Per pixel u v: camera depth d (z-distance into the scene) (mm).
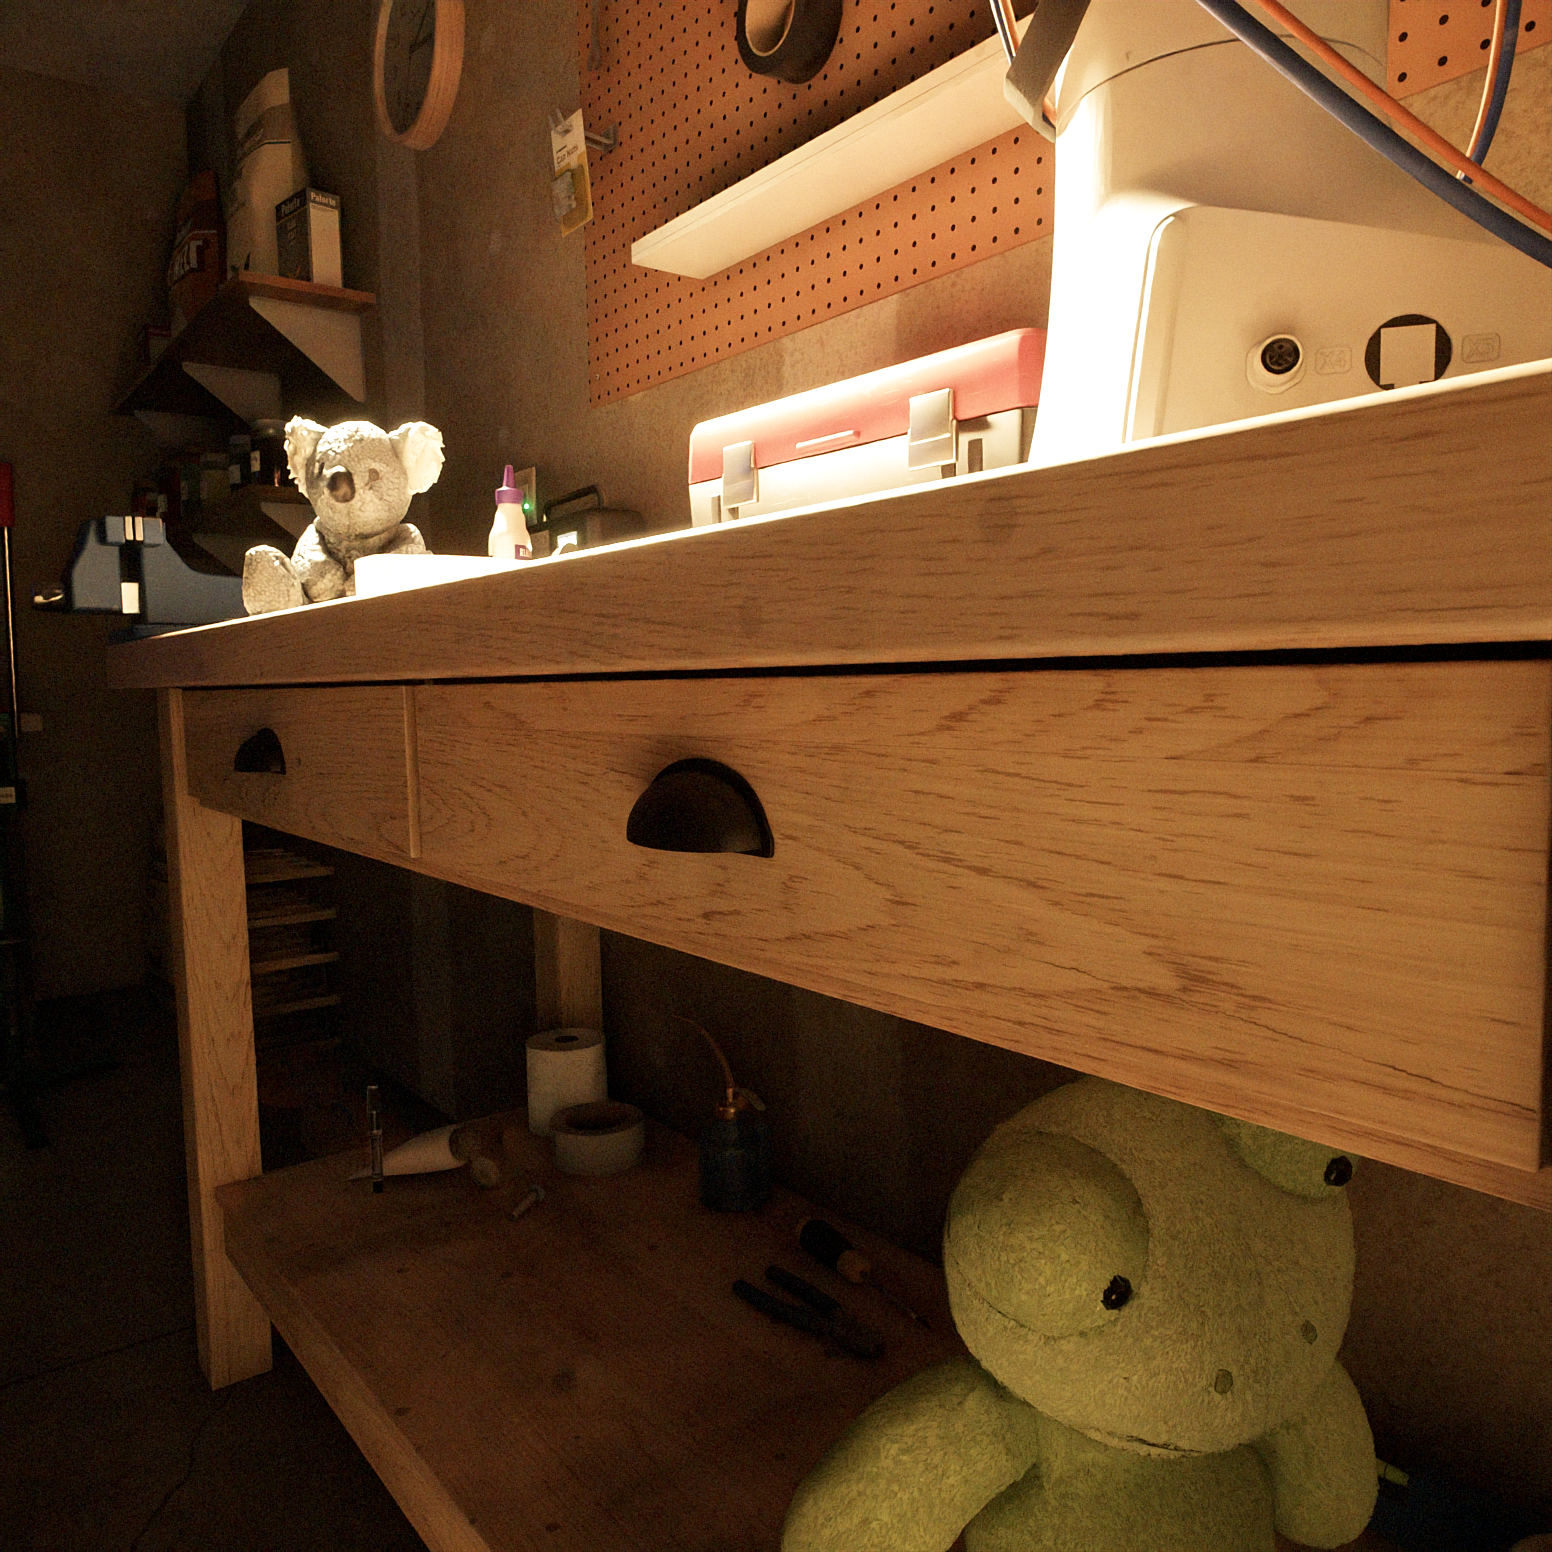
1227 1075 339
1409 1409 875
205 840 1383
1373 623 243
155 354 3108
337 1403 1095
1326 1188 554
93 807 3301
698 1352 1039
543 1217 1309
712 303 1418
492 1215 1316
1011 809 396
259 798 1122
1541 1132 278
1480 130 501
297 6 2564
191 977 1381
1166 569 280
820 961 480
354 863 2644
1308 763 314
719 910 534
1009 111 1019
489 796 718
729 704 518
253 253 2452
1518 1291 811
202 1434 1338
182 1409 1386
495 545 1270
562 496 1552
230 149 3030
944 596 337
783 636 395
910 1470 561
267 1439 1327
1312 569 252
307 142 2571
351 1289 1161
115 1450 1313
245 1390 1421
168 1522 1198
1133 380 380
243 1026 1419
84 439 3242
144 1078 2576
